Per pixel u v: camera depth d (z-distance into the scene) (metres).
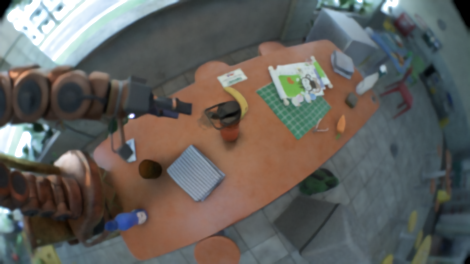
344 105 0.673
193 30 1.107
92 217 0.343
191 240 0.512
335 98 0.681
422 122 1.579
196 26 1.079
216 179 0.506
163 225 0.523
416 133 1.489
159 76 1.406
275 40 1.747
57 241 0.202
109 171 0.568
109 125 1.227
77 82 0.111
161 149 0.601
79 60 0.592
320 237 0.581
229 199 0.558
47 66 0.452
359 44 0.749
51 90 0.082
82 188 0.344
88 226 0.332
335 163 1.345
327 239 0.528
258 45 1.705
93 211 0.349
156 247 0.494
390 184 1.269
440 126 1.657
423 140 1.461
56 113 0.098
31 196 0.115
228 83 0.681
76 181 0.343
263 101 0.661
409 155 1.373
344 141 0.623
